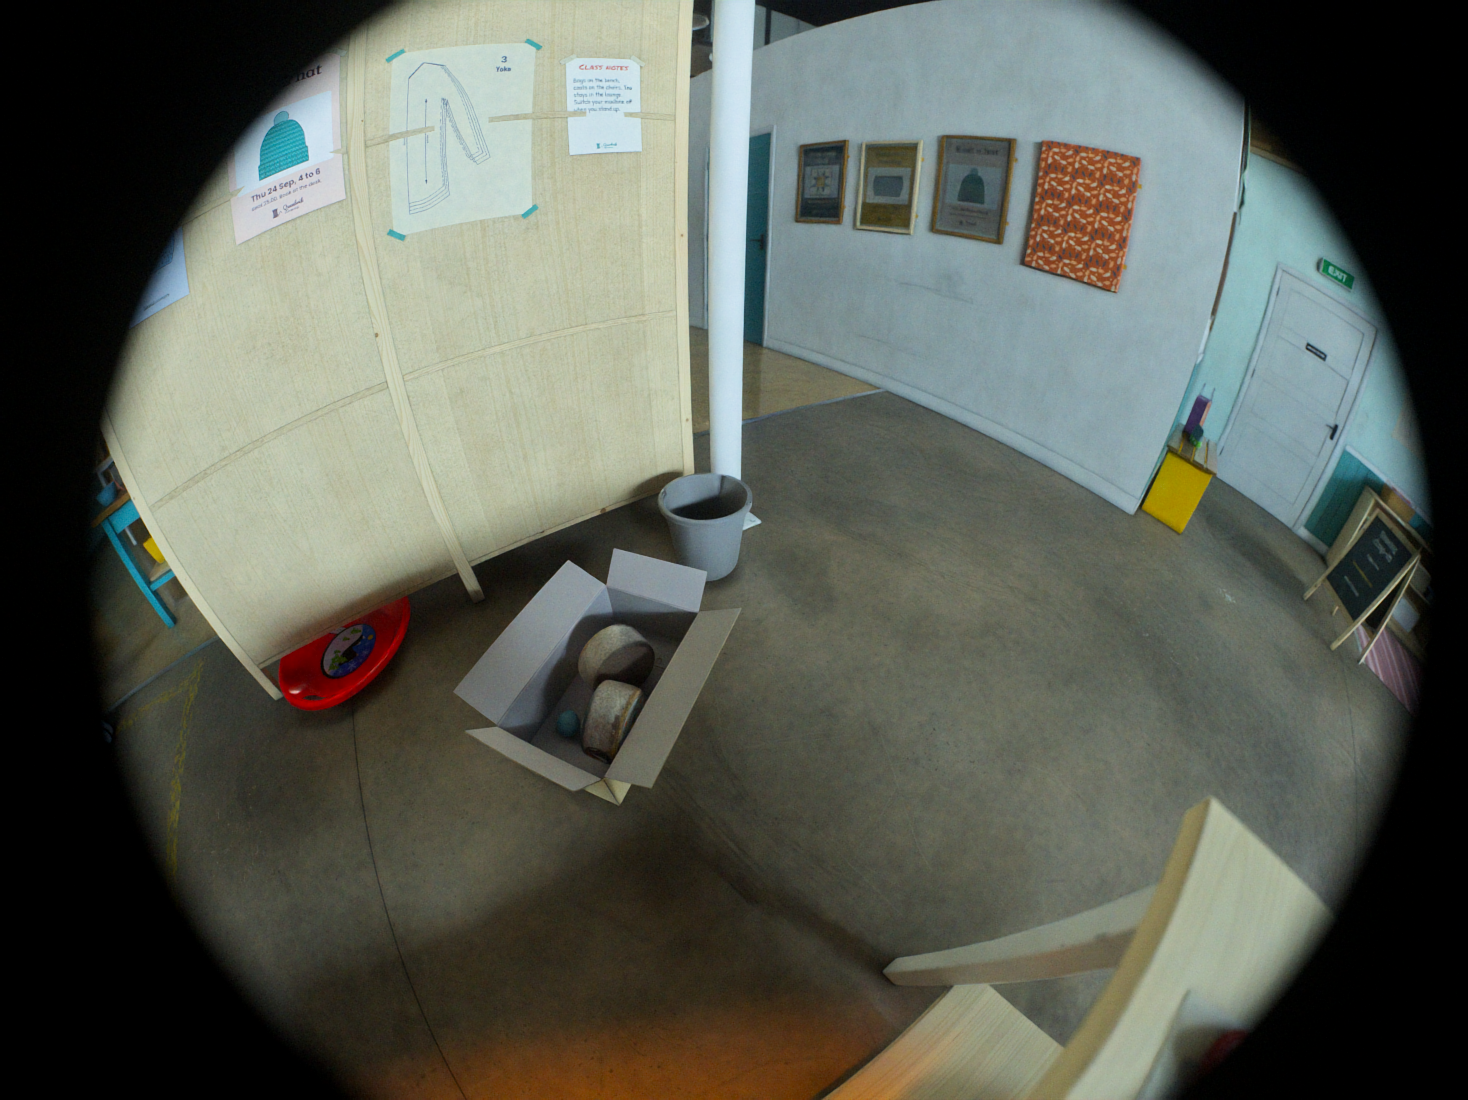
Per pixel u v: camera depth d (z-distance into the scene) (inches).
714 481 58.20
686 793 37.86
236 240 14.64
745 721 44.03
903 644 52.26
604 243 39.97
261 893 19.78
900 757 41.07
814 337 137.73
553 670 42.35
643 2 22.06
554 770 30.61
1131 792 35.46
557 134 29.16
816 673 48.86
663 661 48.98
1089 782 37.19
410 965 21.29
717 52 27.61
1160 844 30.22
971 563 64.46
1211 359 95.54
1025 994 22.46
